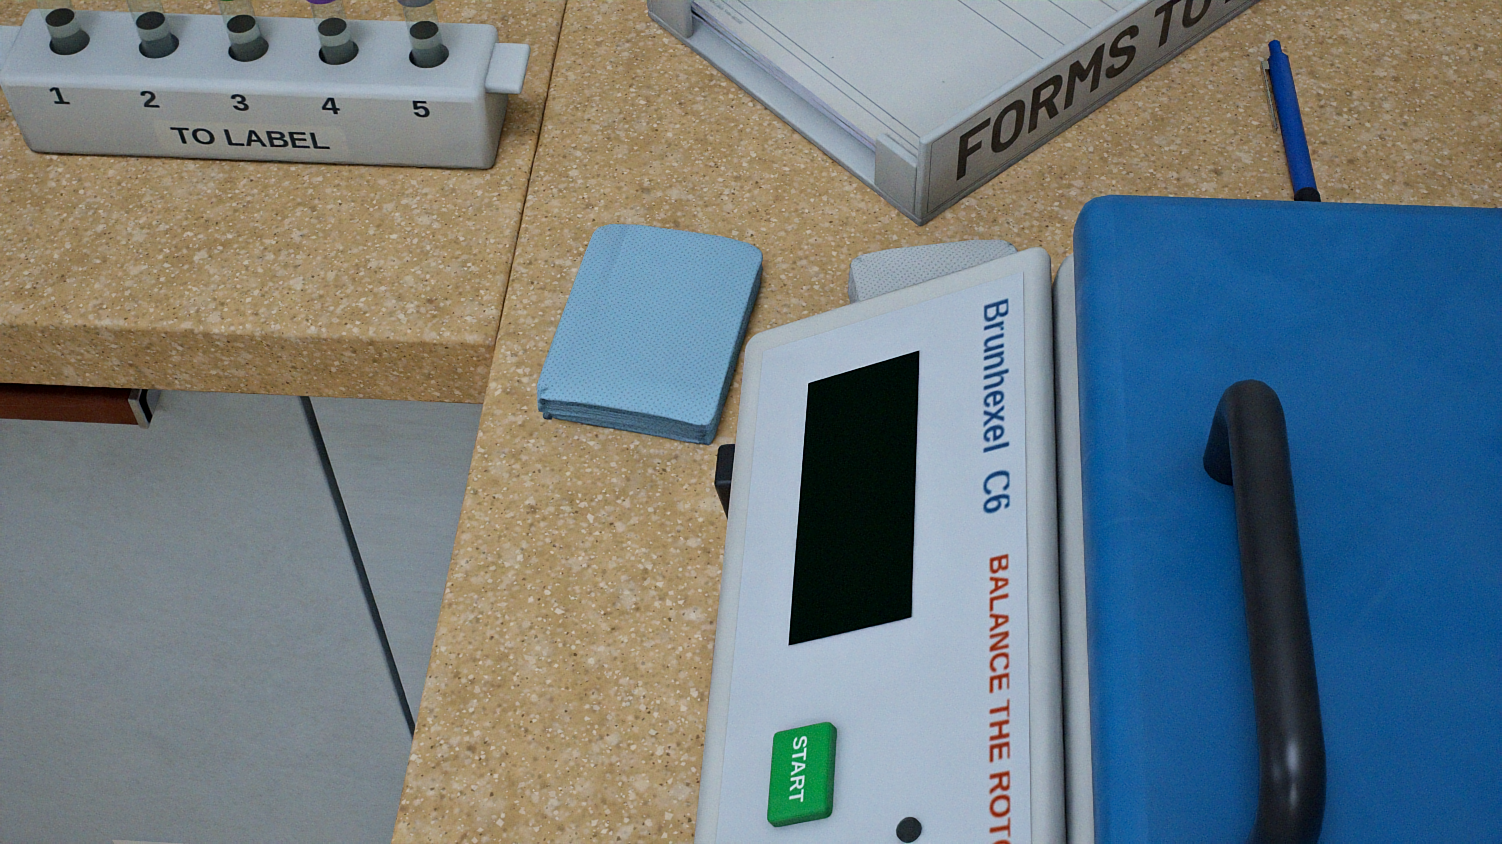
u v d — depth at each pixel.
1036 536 0.466
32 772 1.098
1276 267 0.480
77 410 0.787
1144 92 0.801
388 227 0.763
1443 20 0.824
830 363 0.538
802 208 0.764
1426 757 0.395
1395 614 0.416
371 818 1.112
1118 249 0.485
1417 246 0.483
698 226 0.759
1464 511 0.433
